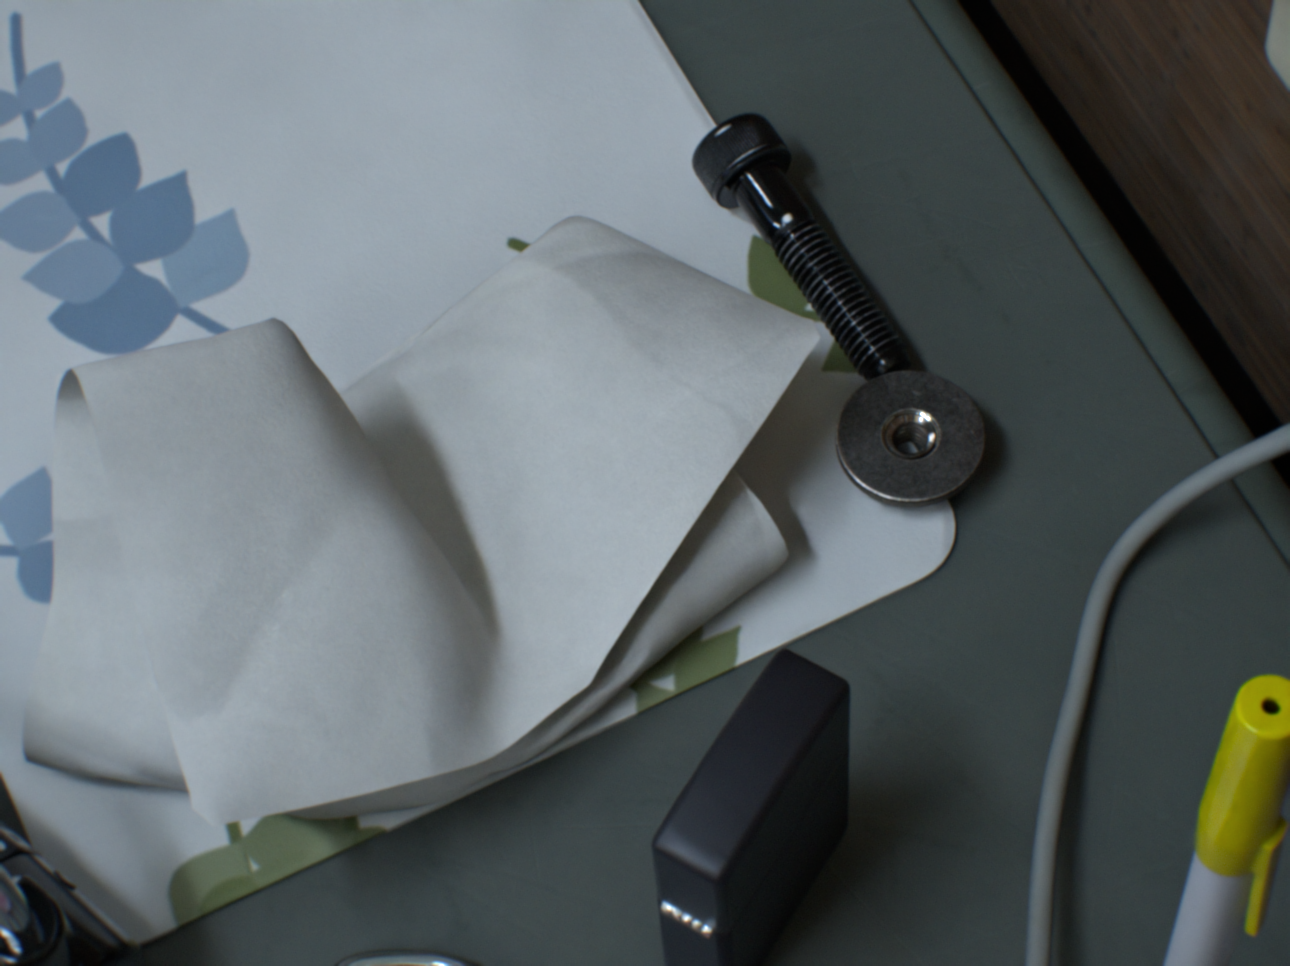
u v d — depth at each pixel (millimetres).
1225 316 629
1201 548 558
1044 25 653
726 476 548
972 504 564
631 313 554
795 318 547
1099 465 567
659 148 602
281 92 612
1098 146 654
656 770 542
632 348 550
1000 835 534
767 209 580
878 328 570
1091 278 585
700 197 596
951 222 592
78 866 537
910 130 603
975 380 576
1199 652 548
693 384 544
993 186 596
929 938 526
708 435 540
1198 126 601
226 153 605
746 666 551
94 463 528
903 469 557
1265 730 382
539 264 564
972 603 555
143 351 517
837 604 555
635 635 539
